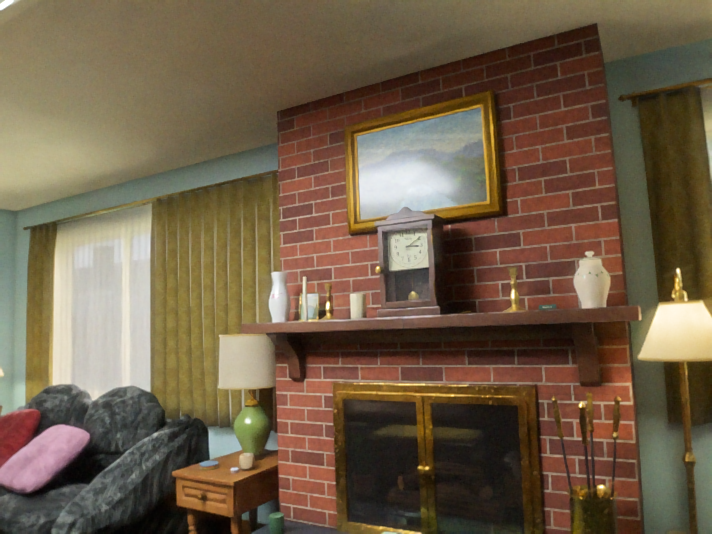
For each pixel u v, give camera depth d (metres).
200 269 3.479
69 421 3.191
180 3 1.856
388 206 2.458
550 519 1.969
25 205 4.621
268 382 2.730
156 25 1.985
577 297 2.038
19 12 1.829
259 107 2.788
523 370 2.061
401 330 2.254
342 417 2.410
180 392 3.432
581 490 1.825
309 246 2.676
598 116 2.045
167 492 2.597
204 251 3.433
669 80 2.269
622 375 1.887
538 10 1.980
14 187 4.047
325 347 2.516
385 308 2.218
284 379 2.620
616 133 2.364
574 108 2.092
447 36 2.152
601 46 2.259
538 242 2.126
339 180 2.616
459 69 2.346
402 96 2.477
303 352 2.576
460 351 2.192
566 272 2.065
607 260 1.995
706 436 2.110
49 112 2.713
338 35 2.117
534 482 1.996
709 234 2.068
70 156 3.407
